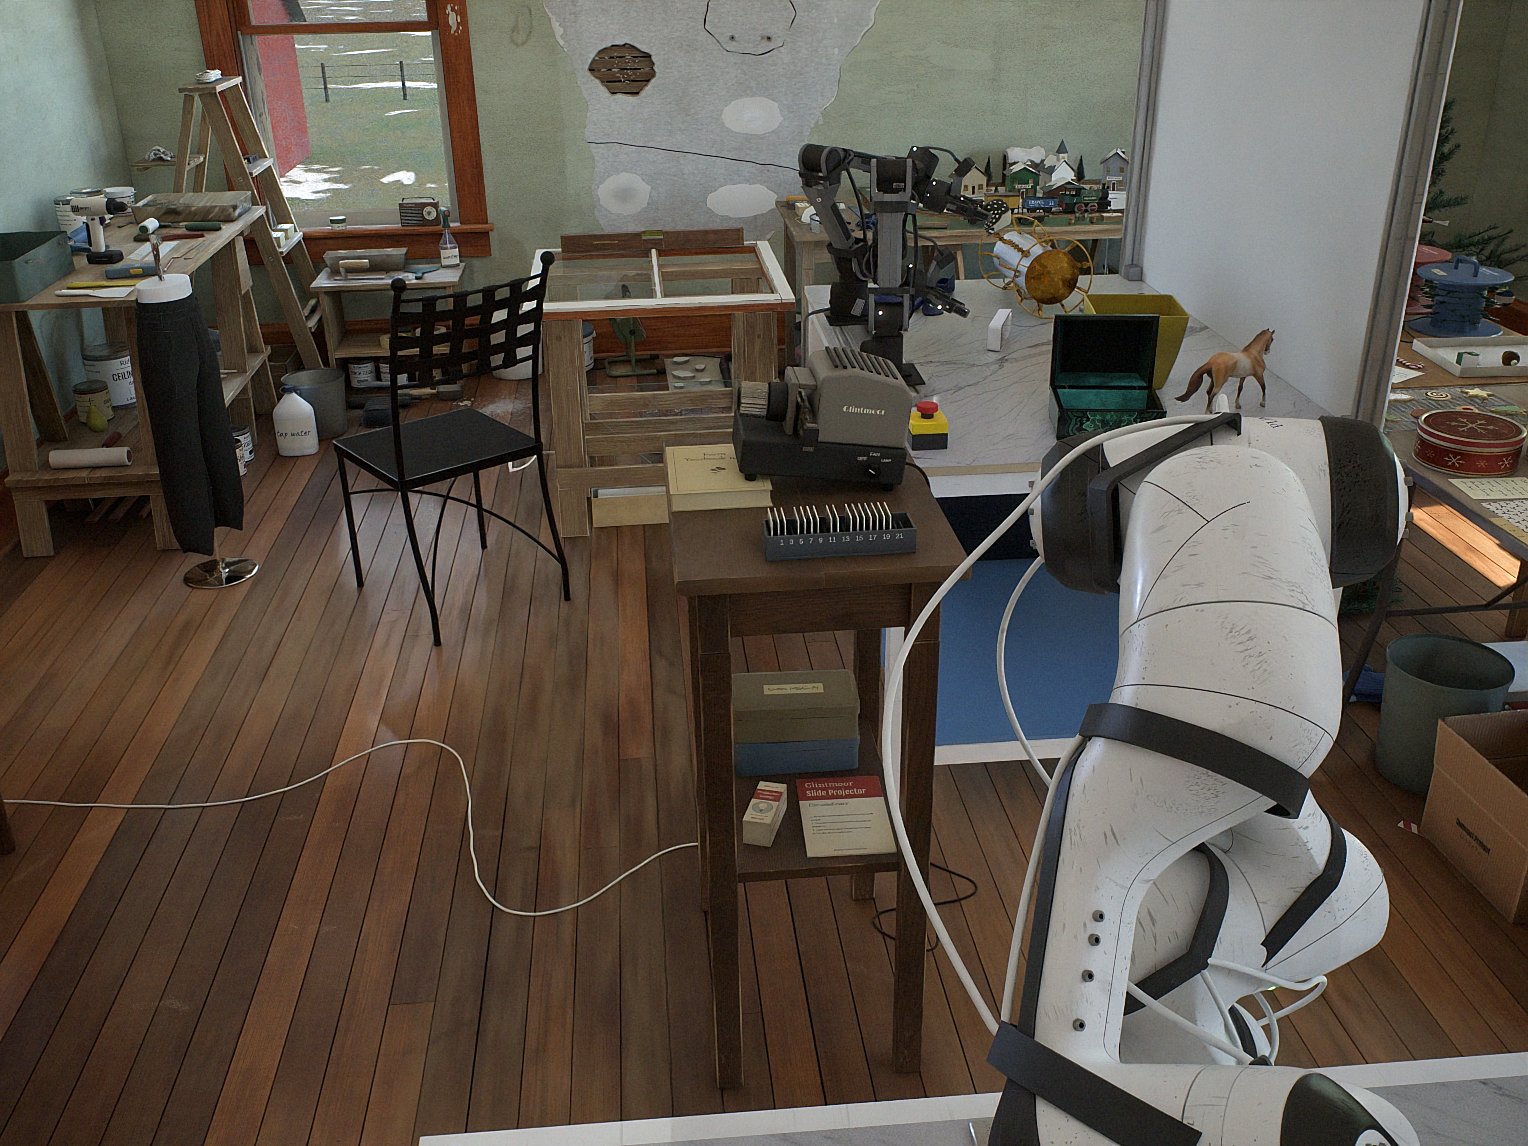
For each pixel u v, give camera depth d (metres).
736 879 2.070
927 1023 2.374
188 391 3.739
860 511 1.877
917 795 2.035
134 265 4.121
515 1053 2.328
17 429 4.112
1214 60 3.180
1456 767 2.694
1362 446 0.787
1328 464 0.786
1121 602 0.735
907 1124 1.253
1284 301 2.889
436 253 5.802
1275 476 0.716
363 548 4.233
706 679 1.917
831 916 2.633
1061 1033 0.672
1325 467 0.786
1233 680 0.661
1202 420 0.813
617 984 2.475
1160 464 0.750
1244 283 3.080
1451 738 2.694
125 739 3.255
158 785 3.077
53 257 4.064
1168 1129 0.600
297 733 3.266
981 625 3.200
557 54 5.533
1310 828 0.935
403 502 3.537
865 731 2.450
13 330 4.044
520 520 4.411
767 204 5.866
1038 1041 0.675
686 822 2.916
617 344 6.044
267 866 2.804
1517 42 5.790
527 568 4.081
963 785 3.023
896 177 2.759
